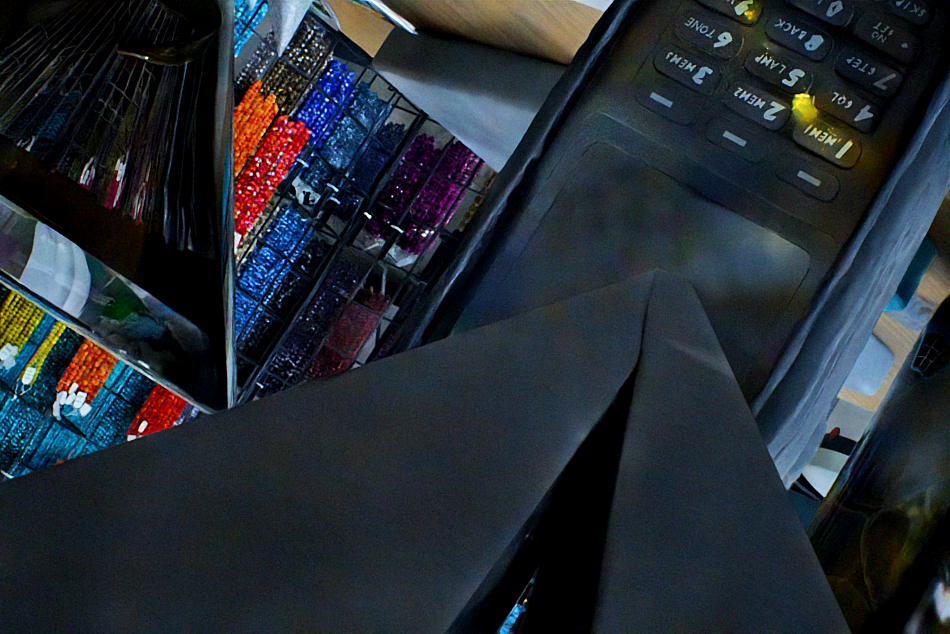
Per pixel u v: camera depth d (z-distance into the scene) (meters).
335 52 3.259
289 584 0.055
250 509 0.058
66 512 0.054
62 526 0.053
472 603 0.061
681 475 0.068
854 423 2.308
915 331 0.733
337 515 0.059
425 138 3.163
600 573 0.062
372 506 0.060
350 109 3.065
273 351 3.083
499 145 0.751
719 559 0.064
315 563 0.057
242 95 2.917
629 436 0.070
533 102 0.675
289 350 3.114
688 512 0.066
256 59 2.917
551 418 0.069
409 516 0.060
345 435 0.063
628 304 0.079
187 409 3.038
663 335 0.077
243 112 2.859
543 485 0.065
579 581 0.067
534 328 0.074
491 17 0.677
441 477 0.063
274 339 3.092
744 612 0.062
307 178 3.060
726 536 0.066
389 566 0.058
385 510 0.060
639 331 0.077
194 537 0.055
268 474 0.059
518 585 0.079
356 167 3.216
